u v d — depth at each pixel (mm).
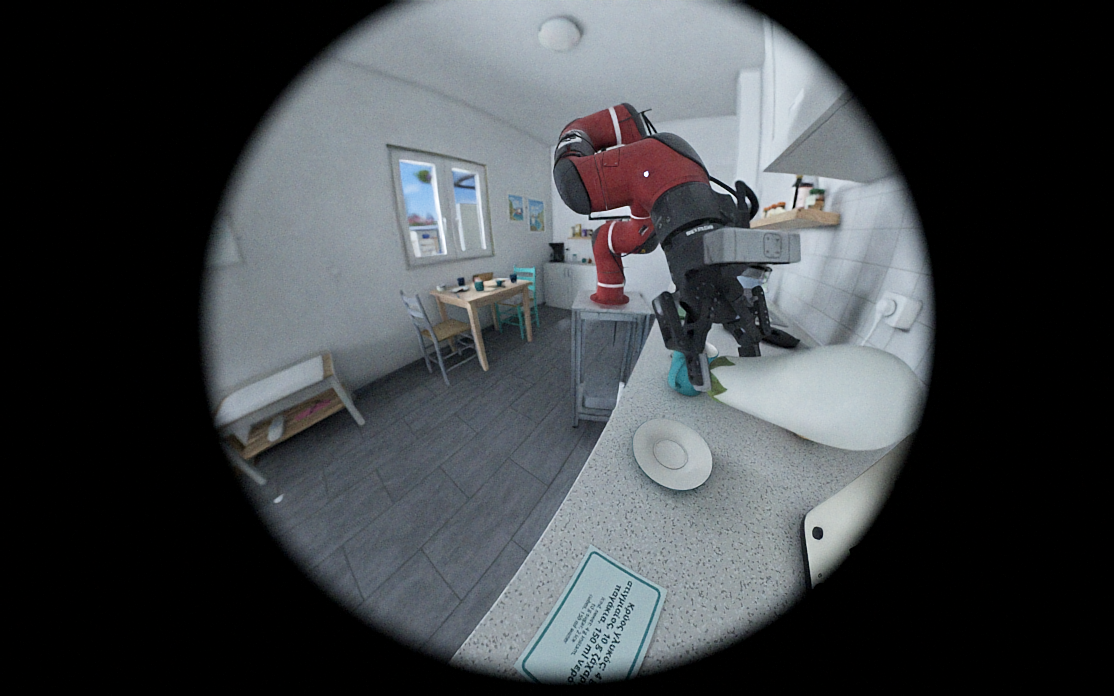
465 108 1565
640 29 782
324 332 1124
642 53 988
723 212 174
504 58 1045
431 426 1202
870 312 299
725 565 118
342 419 1133
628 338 1238
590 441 1147
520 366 1892
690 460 225
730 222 179
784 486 171
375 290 1412
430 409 1343
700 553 133
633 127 415
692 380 175
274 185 666
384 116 1056
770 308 820
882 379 57
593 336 2459
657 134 204
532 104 1695
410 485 822
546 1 614
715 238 127
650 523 169
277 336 853
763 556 114
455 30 728
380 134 1090
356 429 1081
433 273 1837
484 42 869
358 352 1362
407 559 519
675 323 176
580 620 96
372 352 1464
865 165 231
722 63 918
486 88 1369
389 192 1308
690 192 180
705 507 174
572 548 152
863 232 323
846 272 393
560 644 80
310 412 913
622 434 283
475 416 1316
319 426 1030
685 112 1669
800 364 104
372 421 1169
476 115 1689
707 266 172
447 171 1694
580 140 325
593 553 146
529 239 2932
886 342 245
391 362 1623
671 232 198
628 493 202
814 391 88
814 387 88
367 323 1399
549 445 1124
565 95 1566
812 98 179
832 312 444
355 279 1262
